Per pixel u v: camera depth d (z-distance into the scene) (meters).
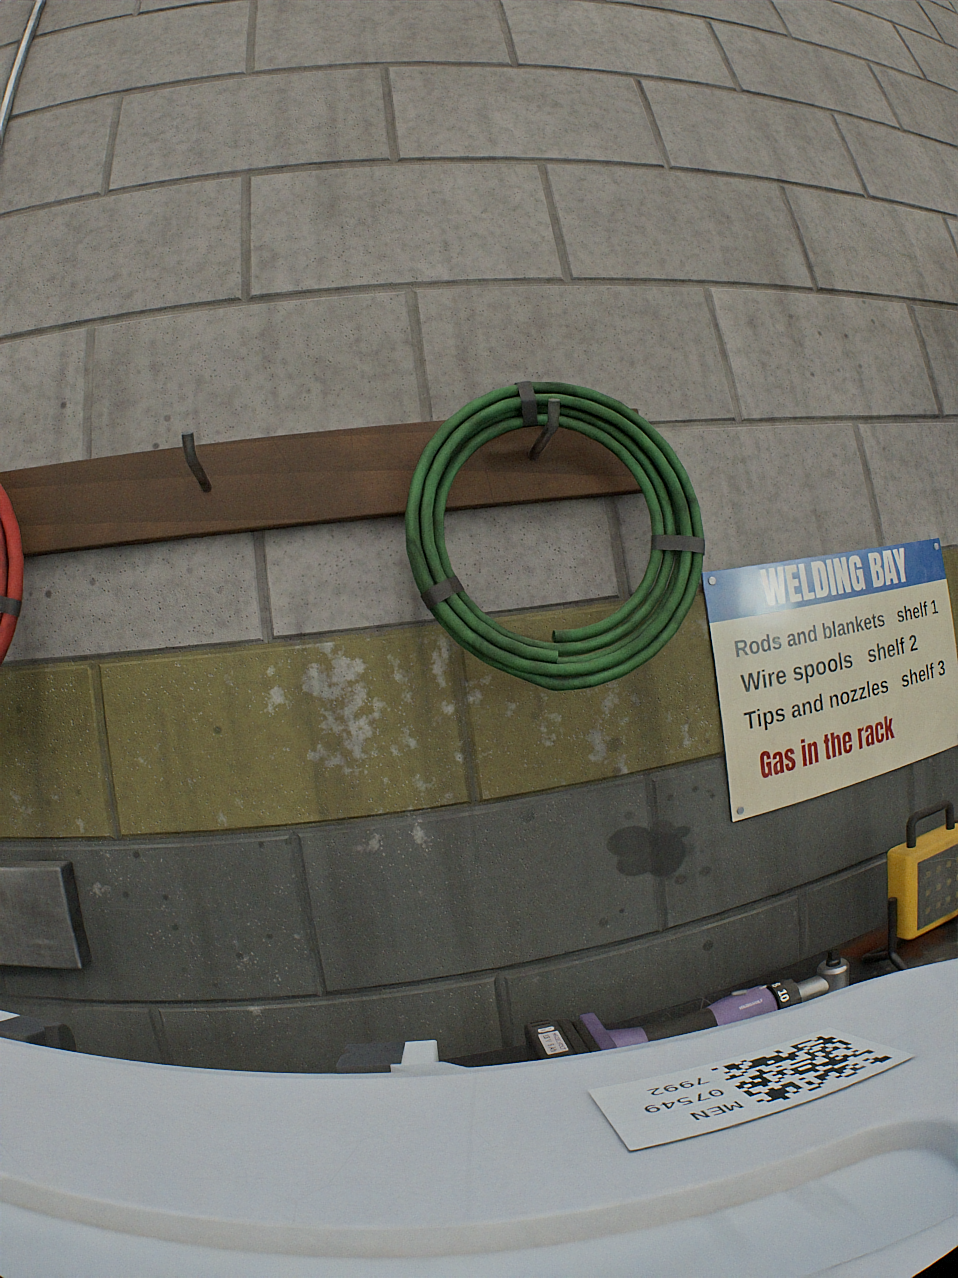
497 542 0.838
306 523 0.796
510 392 0.791
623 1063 0.056
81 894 0.699
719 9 1.088
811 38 1.120
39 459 0.778
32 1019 0.096
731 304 0.945
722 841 0.813
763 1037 0.055
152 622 0.767
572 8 1.024
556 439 0.849
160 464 0.779
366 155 0.908
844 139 1.065
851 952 0.766
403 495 0.812
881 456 0.942
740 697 0.842
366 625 0.801
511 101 0.960
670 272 0.939
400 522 0.826
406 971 0.737
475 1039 0.731
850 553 0.899
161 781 0.738
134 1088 0.050
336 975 0.725
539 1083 0.054
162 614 0.770
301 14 0.948
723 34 1.071
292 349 0.845
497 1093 0.052
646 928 0.782
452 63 0.965
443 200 0.909
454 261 0.895
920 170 1.089
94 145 0.859
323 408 0.838
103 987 0.680
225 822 0.741
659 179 0.969
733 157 1.003
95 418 0.797
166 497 0.774
